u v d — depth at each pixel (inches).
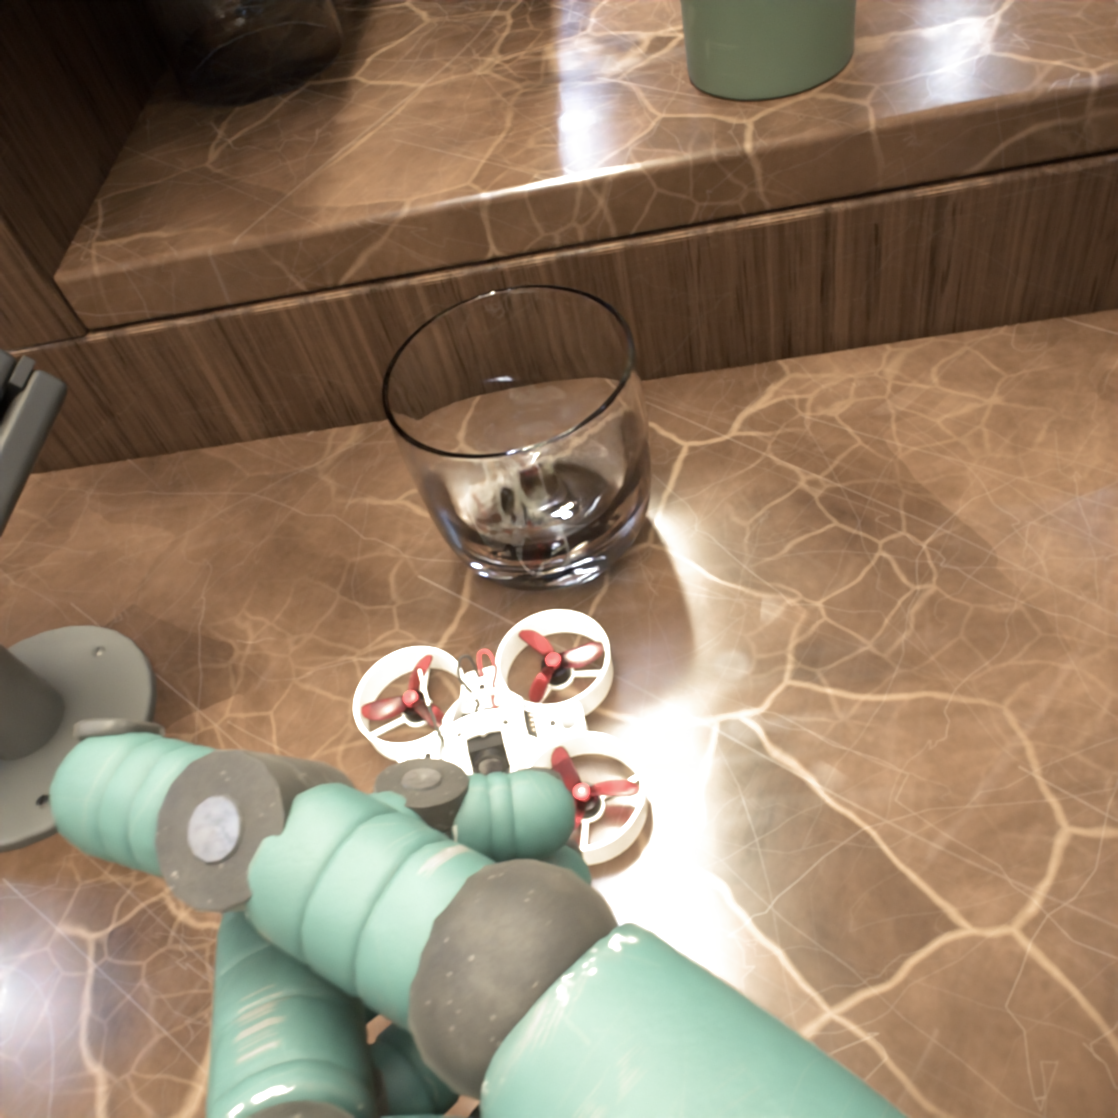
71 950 13.34
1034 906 11.27
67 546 18.50
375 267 16.63
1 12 16.51
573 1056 3.27
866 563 14.66
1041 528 14.42
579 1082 3.21
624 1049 3.24
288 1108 3.71
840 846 12.14
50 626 17.27
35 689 15.00
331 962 3.91
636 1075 3.17
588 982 3.44
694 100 16.19
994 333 17.10
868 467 15.80
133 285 16.94
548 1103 3.22
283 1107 3.72
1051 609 13.57
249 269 16.68
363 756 14.33
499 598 15.64
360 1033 4.27
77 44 18.60
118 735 4.76
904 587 14.27
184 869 4.22
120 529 18.50
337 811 4.14
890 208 15.69
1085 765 12.15
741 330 17.50
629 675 14.27
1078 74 14.43
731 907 11.94
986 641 13.47
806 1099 3.15
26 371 12.02
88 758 4.64
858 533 15.03
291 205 16.71
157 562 17.74
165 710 15.59
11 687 14.53
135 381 18.48
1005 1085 10.26
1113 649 13.03
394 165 16.85
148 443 19.68
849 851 12.08
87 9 19.08
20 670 14.78
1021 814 11.94
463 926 3.65
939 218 15.82
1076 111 14.54
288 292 17.03
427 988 3.62
